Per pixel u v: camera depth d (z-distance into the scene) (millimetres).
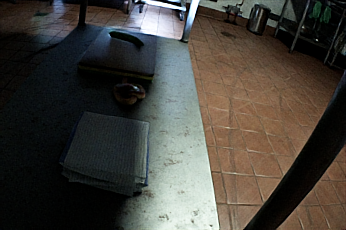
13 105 712
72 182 558
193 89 1044
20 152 579
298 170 268
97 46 1094
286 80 2141
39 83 840
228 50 2374
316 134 246
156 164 673
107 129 663
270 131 1407
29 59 1460
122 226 501
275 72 2226
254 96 1713
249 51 2529
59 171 555
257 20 3169
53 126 689
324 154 239
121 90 873
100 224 491
